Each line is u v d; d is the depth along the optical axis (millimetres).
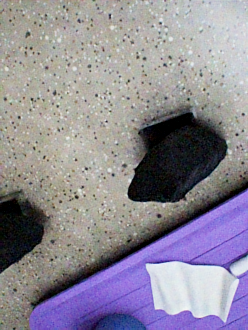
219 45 418
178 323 490
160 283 469
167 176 376
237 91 426
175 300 472
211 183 451
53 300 476
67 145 456
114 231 474
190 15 414
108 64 433
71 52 433
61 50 434
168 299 470
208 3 410
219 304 473
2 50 440
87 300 494
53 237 483
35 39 434
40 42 434
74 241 481
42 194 472
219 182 450
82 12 423
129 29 423
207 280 469
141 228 470
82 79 439
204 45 419
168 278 469
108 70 434
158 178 382
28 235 442
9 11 429
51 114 450
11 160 466
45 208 475
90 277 466
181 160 376
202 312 473
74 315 500
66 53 434
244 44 415
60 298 474
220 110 432
